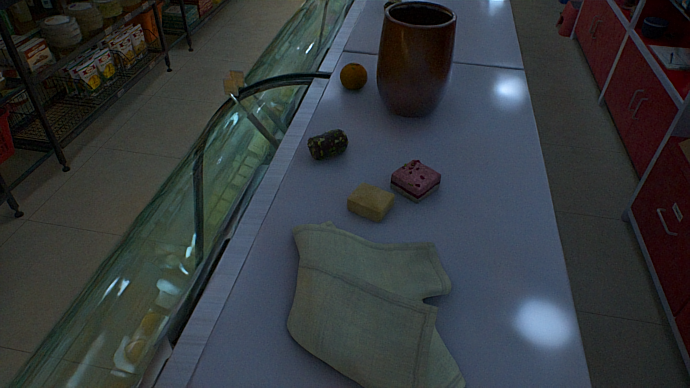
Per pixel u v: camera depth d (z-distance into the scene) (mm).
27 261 2043
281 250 423
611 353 1767
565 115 3053
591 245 2185
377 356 327
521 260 420
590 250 2161
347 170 512
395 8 562
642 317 1891
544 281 402
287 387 327
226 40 3825
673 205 1889
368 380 316
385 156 533
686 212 1796
